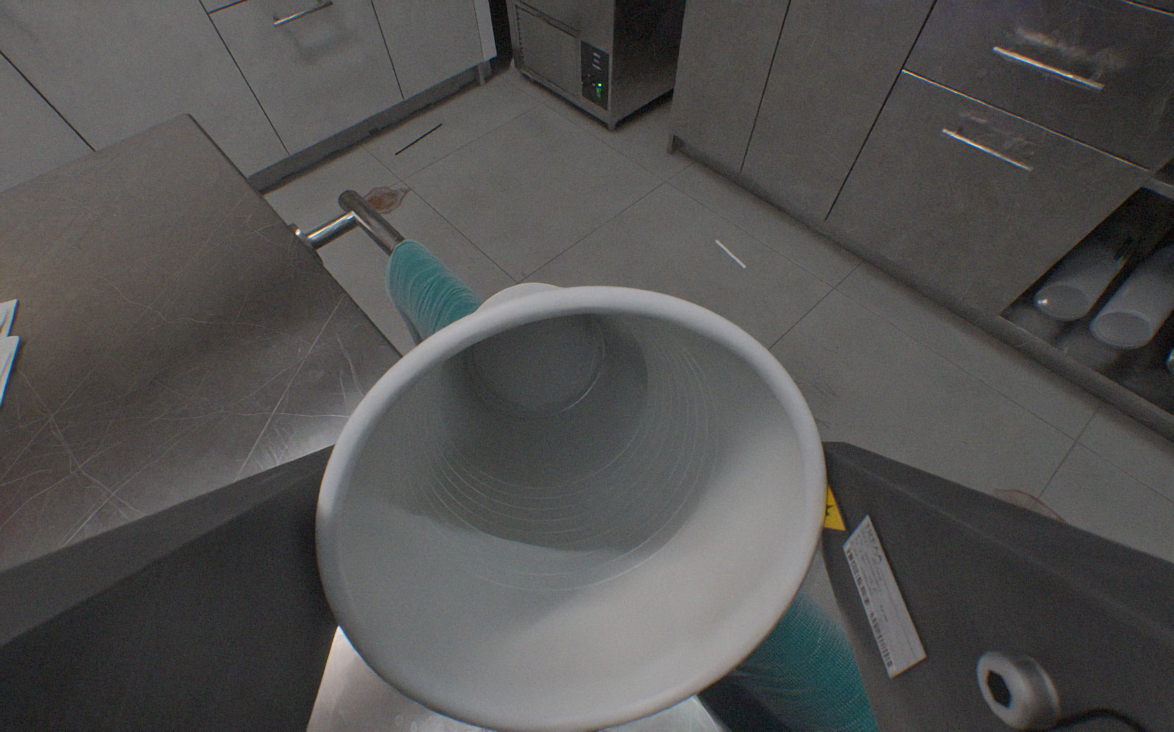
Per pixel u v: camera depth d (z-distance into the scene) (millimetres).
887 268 1400
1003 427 1164
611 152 1728
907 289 1380
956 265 1199
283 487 72
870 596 74
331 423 254
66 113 1223
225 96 1416
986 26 910
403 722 189
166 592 51
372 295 1437
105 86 1240
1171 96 797
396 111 1838
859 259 1441
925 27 976
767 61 1249
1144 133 842
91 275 313
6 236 334
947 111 1031
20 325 294
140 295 303
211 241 325
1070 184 953
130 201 348
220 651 58
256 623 64
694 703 189
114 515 234
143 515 233
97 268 316
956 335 1298
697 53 1381
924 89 1038
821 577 1014
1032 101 924
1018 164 959
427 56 1731
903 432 1166
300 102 1554
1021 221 1048
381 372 269
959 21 934
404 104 1842
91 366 278
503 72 2010
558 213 1583
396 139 1809
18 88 1146
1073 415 1173
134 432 256
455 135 1809
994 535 53
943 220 1161
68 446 253
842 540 83
